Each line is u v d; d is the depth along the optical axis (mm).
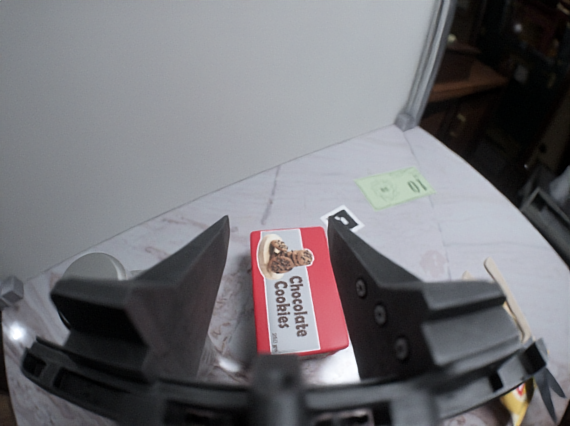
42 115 160
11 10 80
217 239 105
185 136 277
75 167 216
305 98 336
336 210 349
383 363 67
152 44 186
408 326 56
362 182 385
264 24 229
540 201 1334
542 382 138
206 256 94
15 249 210
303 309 214
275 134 353
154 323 59
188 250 91
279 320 207
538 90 1449
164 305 64
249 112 304
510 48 1451
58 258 266
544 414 136
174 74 220
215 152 318
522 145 1840
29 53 117
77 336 53
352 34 293
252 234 262
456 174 414
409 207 357
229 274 285
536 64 1337
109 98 196
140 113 227
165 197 319
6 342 181
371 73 365
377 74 374
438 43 352
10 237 198
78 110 183
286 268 239
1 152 146
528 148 1755
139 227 319
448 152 458
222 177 354
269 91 297
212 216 336
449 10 297
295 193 367
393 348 62
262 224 331
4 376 407
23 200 190
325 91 345
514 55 1523
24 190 186
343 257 102
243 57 247
